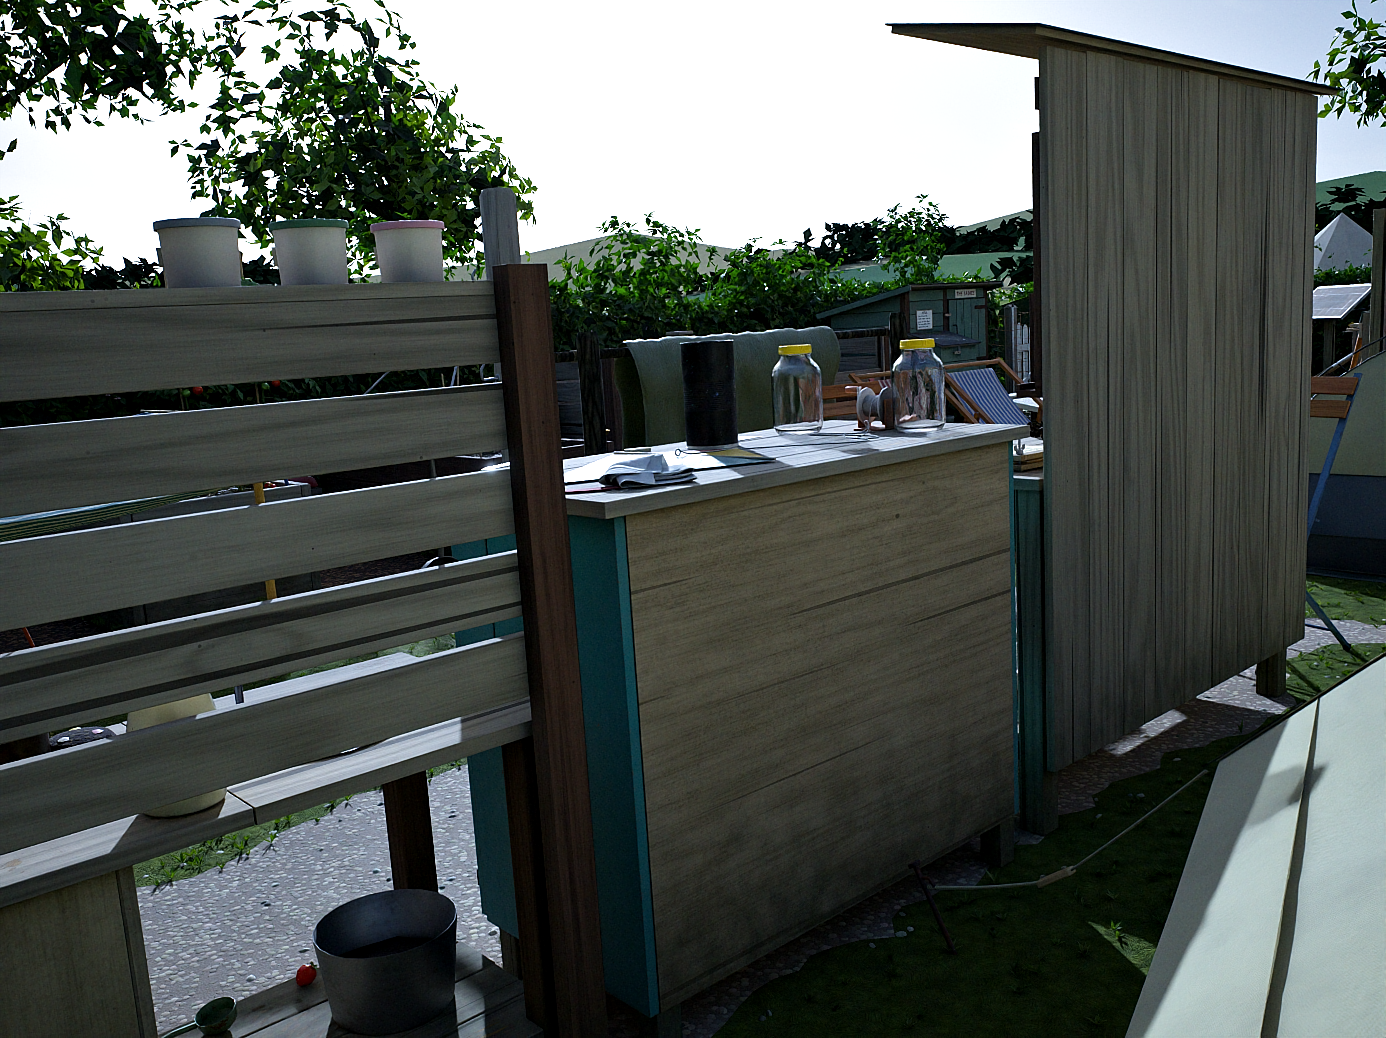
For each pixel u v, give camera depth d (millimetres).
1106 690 2625
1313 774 1335
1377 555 4667
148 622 4824
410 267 1464
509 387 1506
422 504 1456
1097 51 2455
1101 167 2432
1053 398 2383
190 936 2370
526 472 1512
